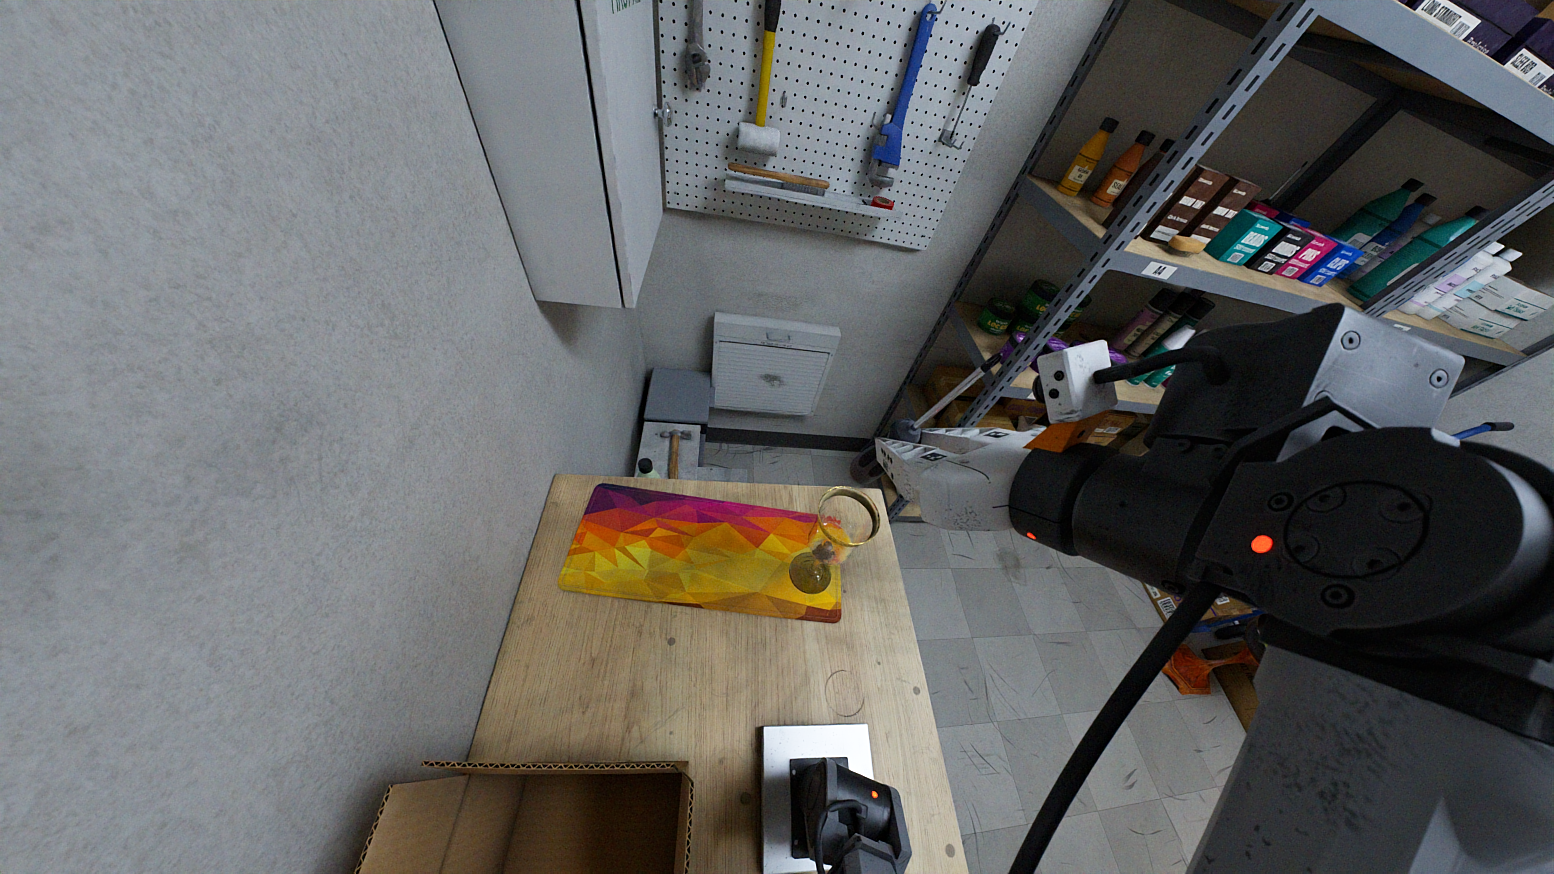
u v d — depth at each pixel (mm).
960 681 1470
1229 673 1612
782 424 1867
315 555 264
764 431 1898
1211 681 1644
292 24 221
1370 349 118
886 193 1052
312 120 240
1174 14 786
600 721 496
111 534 164
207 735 201
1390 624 79
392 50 293
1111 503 173
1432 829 72
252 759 224
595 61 371
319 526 266
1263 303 906
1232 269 887
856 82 856
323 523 269
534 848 412
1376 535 86
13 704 137
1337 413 120
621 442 1207
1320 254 909
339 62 253
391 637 336
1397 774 77
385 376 317
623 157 473
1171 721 1510
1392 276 944
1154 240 869
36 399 141
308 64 233
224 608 209
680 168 978
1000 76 854
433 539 387
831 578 666
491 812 368
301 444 251
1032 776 1318
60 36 137
